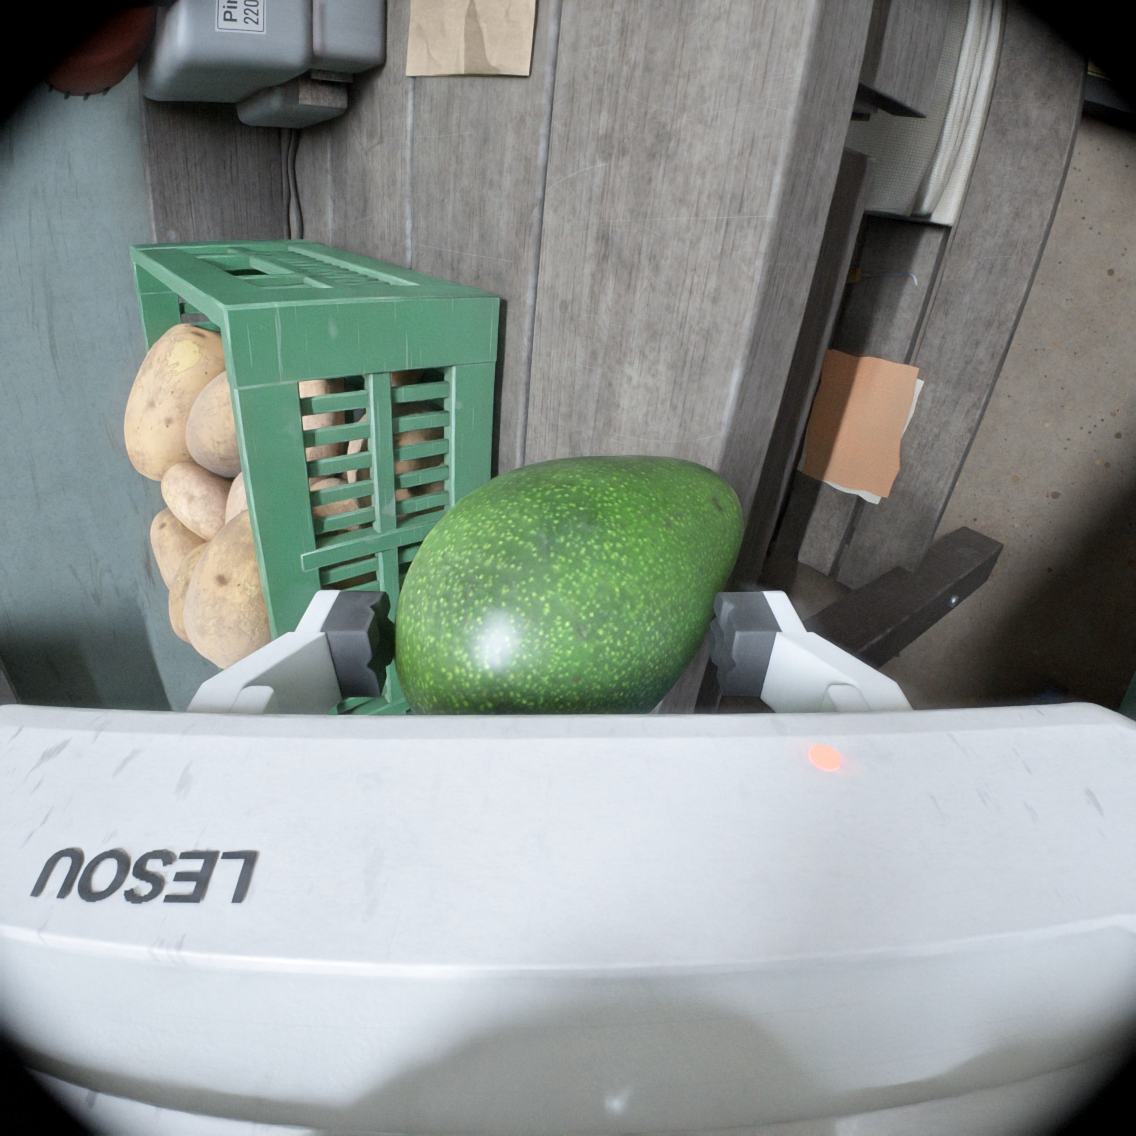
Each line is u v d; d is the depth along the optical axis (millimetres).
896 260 715
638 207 262
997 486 918
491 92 309
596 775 84
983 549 904
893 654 756
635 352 287
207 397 397
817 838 77
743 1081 56
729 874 73
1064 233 751
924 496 772
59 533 589
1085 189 712
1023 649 949
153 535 491
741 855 75
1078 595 867
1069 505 847
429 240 391
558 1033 60
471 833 77
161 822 76
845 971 65
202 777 82
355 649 126
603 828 78
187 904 67
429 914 68
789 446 380
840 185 294
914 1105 51
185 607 351
